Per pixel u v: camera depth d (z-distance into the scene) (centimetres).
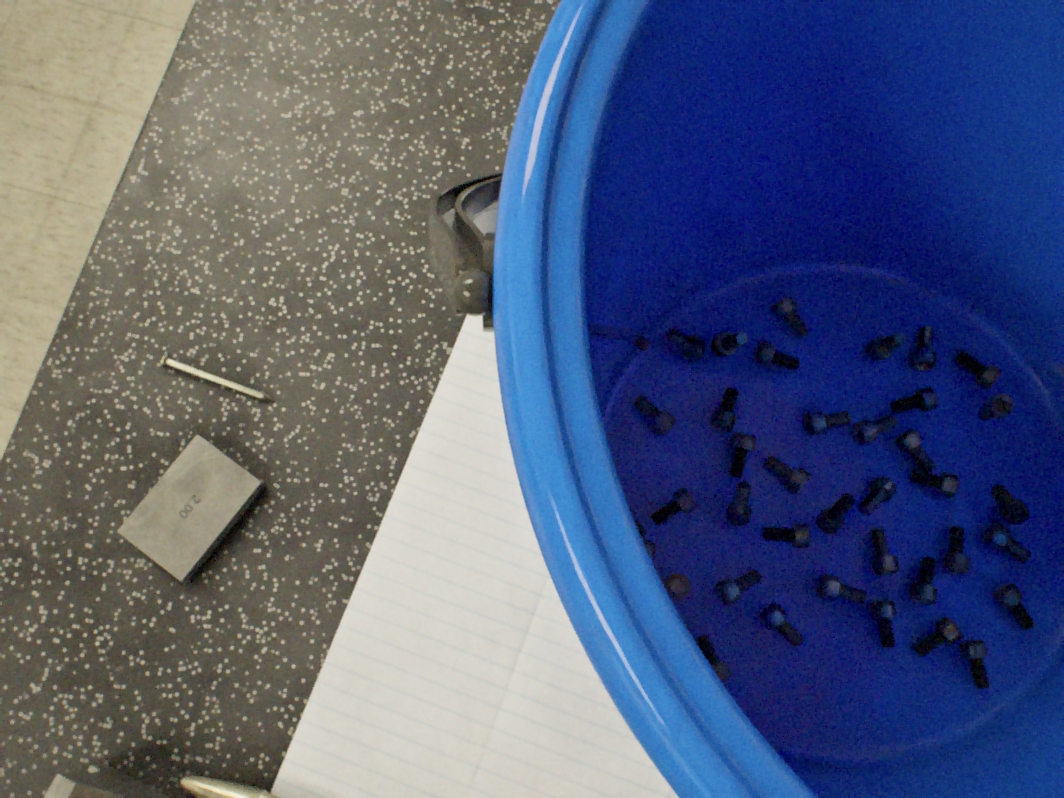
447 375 44.3
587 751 40.5
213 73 47.9
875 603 40.3
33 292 140.0
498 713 40.9
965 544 42.0
